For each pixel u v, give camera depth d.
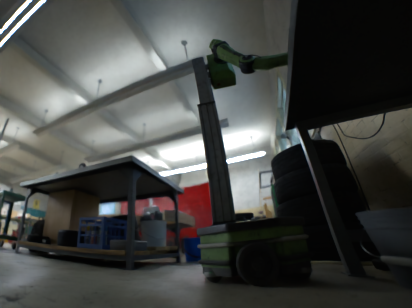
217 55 1.289
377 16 0.531
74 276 0.918
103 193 2.710
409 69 0.703
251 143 7.319
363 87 0.794
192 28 3.419
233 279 0.828
